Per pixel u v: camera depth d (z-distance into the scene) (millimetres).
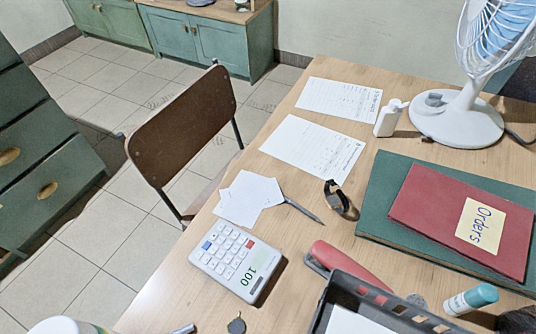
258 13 1757
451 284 456
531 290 423
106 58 2387
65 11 2465
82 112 1964
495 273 440
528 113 684
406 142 646
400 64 1787
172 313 450
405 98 740
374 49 1796
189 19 1860
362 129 678
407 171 567
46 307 1188
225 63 1993
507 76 1504
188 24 1895
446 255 461
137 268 1271
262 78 2107
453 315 424
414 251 479
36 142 1163
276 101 1936
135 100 2018
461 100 630
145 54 2396
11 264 1311
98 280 1247
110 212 1458
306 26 1899
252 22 1740
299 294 458
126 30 2255
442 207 501
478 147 619
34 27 2308
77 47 2525
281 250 505
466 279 460
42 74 2283
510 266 434
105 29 2362
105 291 1217
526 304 434
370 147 642
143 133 660
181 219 892
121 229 1395
